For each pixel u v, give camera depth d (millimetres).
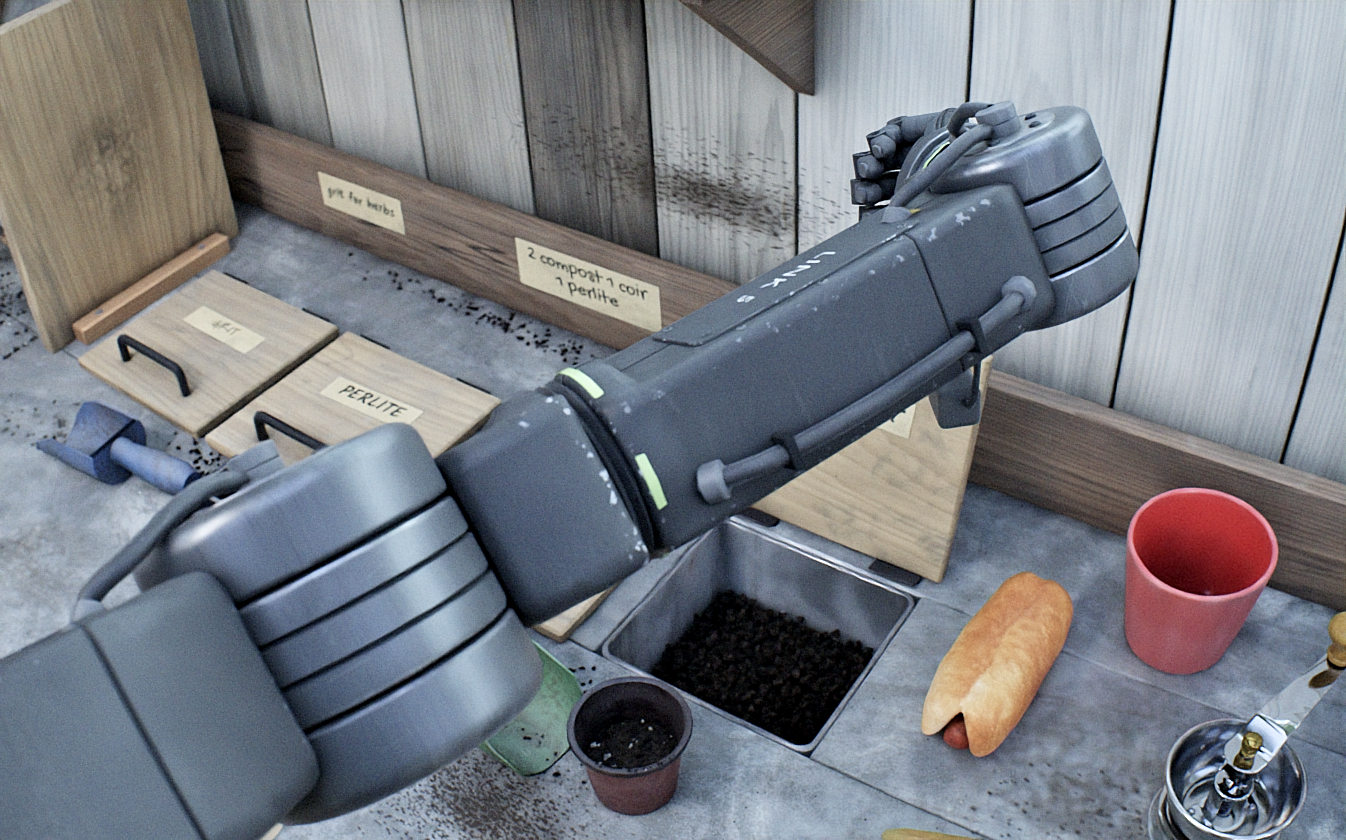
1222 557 875
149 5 1253
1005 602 863
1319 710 803
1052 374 994
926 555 943
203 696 287
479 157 1275
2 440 1148
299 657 320
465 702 329
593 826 792
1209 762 757
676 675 996
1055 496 995
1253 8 771
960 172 471
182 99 1320
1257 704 817
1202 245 868
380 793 318
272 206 1464
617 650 939
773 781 813
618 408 397
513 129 1228
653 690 815
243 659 308
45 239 1219
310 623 322
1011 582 882
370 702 323
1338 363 839
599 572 378
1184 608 799
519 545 374
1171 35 816
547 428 385
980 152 476
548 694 869
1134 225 894
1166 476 923
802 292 430
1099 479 961
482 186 1293
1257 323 866
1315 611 879
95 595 311
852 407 420
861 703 862
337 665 321
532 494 378
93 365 1220
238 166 1470
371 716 319
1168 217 874
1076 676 861
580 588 376
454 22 1208
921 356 436
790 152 1049
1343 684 818
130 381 1196
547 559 375
